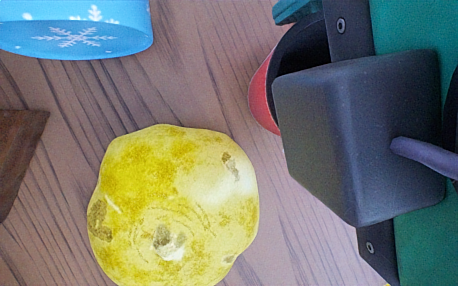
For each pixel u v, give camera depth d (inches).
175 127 7.23
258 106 7.36
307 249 10.40
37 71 8.80
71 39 7.04
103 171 6.85
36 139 8.75
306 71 2.57
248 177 7.26
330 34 3.20
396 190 2.05
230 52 9.34
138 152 6.62
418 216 2.51
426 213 2.40
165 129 7.01
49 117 8.99
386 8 2.23
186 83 9.30
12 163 7.99
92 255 9.62
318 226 10.34
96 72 8.99
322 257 10.50
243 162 7.33
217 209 6.70
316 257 10.47
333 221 10.38
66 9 5.31
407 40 2.12
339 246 10.52
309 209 10.23
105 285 9.78
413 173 2.04
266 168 9.90
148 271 6.65
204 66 9.30
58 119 9.03
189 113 9.42
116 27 6.54
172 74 9.23
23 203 9.20
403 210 2.11
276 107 3.09
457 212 2.12
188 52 9.20
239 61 9.40
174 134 6.93
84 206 9.41
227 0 9.15
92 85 9.02
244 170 7.23
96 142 9.22
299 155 2.77
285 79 2.71
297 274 10.47
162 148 6.65
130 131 9.29
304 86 2.24
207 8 9.11
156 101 9.27
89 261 9.63
